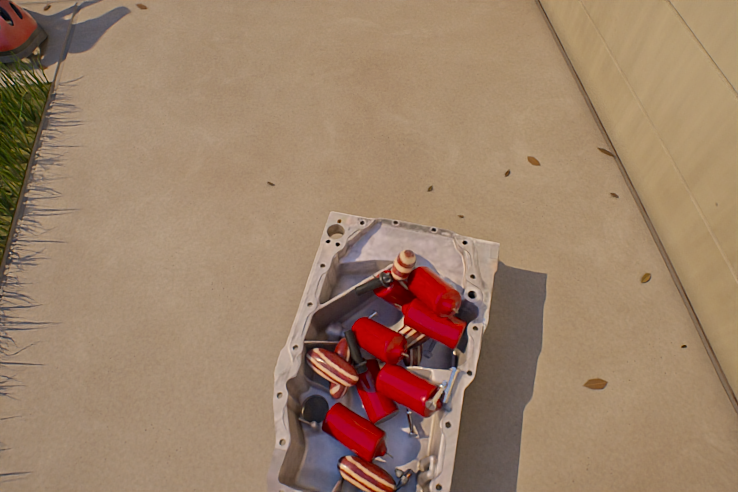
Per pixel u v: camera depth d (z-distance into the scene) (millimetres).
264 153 1084
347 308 840
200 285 922
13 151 1049
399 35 1277
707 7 753
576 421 787
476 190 1023
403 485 724
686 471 745
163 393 821
